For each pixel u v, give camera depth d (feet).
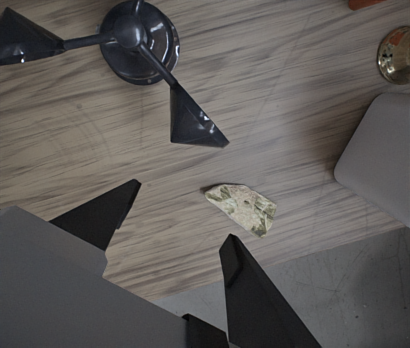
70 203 1.465
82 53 1.334
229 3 1.339
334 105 1.468
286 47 1.395
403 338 5.249
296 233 1.590
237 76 1.405
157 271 1.573
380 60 1.424
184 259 1.571
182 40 1.355
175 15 1.332
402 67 1.369
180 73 1.383
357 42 1.415
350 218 1.597
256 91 1.425
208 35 1.359
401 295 5.067
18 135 1.383
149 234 1.528
